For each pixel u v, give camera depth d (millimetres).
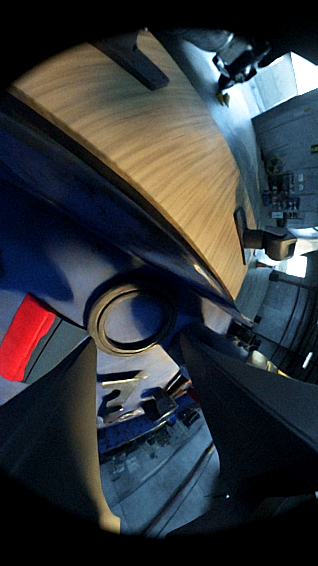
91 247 53
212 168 137
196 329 129
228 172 167
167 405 130
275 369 58
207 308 158
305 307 7727
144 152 72
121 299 69
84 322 61
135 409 145
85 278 56
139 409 156
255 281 4075
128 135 52
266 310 11692
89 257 54
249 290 3644
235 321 317
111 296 64
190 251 210
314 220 5265
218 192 165
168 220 141
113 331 78
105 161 62
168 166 96
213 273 246
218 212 181
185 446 3453
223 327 247
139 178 85
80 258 51
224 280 265
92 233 51
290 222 7840
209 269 242
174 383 182
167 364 145
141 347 94
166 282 97
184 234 157
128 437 101
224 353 90
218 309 186
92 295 61
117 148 56
